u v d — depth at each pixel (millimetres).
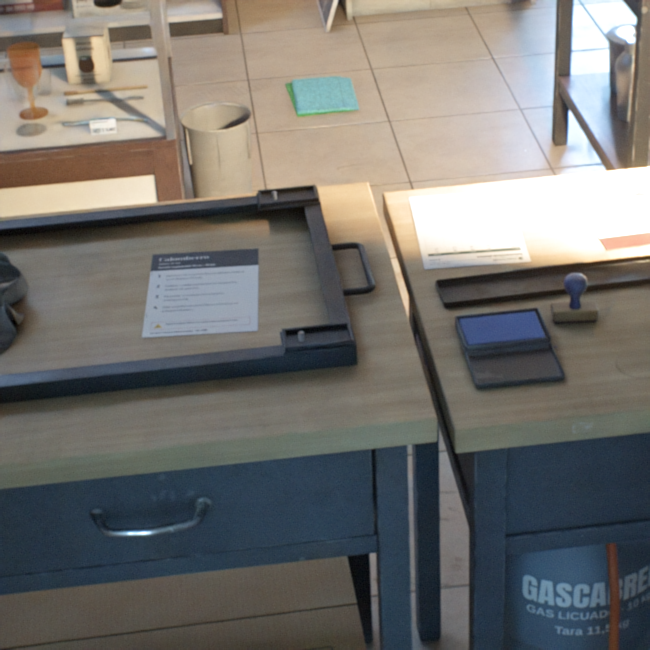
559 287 1987
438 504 2466
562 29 4079
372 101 4585
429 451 2407
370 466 1798
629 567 2190
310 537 1844
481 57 4840
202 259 2055
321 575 2350
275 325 1904
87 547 1811
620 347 1862
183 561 1845
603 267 2026
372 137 4369
